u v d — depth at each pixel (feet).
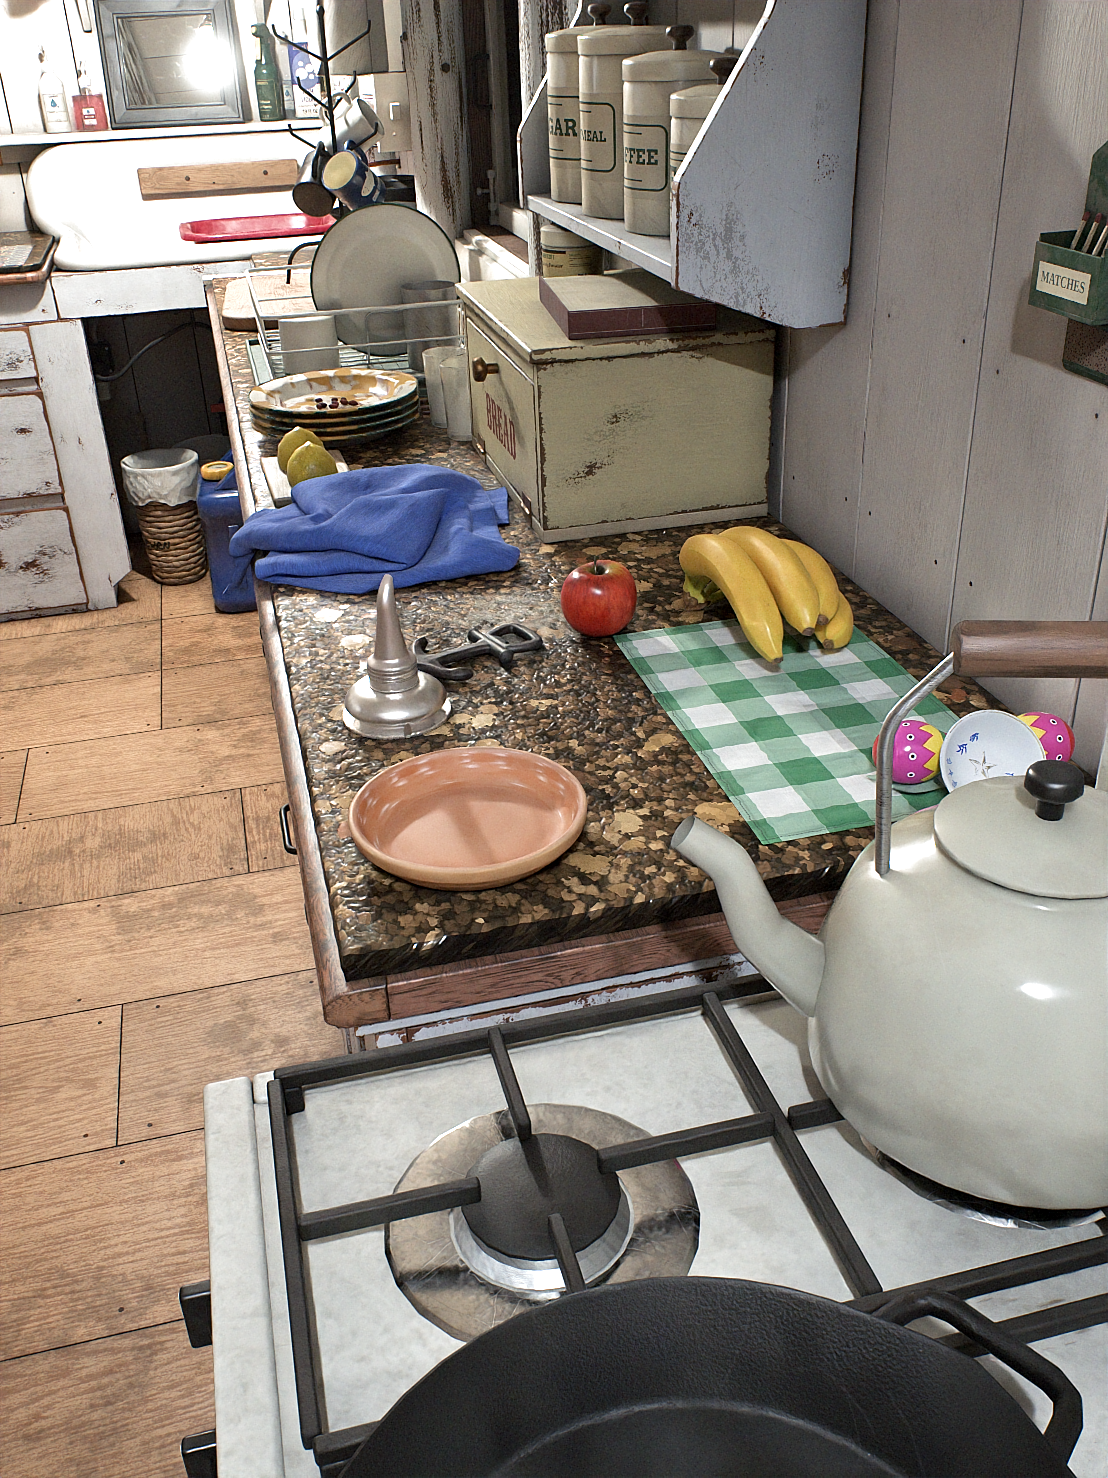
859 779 3.137
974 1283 1.839
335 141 8.231
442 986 2.685
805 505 4.505
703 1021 2.460
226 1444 1.751
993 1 3.062
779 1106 2.144
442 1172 2.156
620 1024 2.444
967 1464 1.509
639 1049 2.400
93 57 11.733
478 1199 2.009
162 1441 4.965
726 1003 2.486
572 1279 1.842
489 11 8.473
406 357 7.043
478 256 8.422
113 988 7.296
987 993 1.824
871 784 3.116
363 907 2.765
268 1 11.864
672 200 3.744
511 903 2.759
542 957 2.716
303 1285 1.875
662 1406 1.652
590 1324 1.626
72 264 10.700
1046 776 1.900
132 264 10.732
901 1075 1.909
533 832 2.937
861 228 3.834
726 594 3.629
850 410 4.075
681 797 3.100
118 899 8.032
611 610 3.795
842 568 4.299
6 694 10.543
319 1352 1.881
